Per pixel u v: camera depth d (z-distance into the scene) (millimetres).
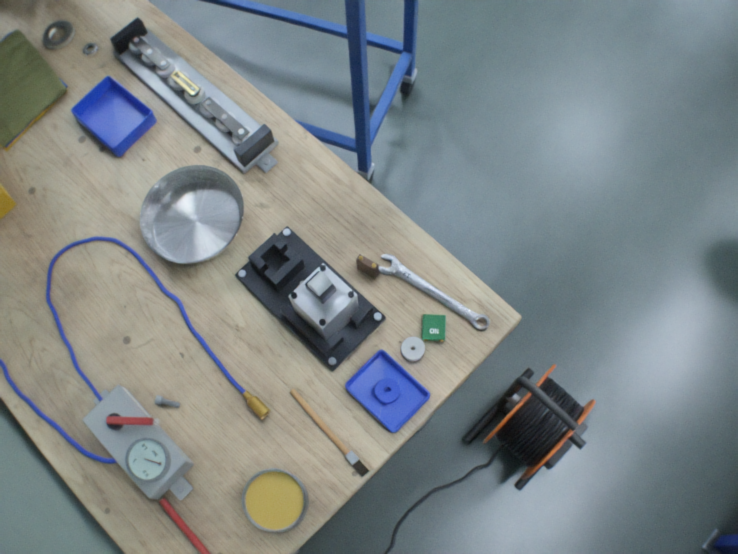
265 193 1055
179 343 986
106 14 1184
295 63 2140
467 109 2069
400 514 1713
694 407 1767
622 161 2002
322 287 863
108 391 966
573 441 1493
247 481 923
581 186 1979
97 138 1092
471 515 1706
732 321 1838
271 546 894
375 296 999
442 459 1753
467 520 1702
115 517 909
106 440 904
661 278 1885
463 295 996
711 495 1690
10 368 980
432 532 1696
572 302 1872
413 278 1000
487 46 2142
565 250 1919
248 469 928
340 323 947
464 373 961
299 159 1072
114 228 1046
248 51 2162
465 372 961
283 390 961
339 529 1705
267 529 869
